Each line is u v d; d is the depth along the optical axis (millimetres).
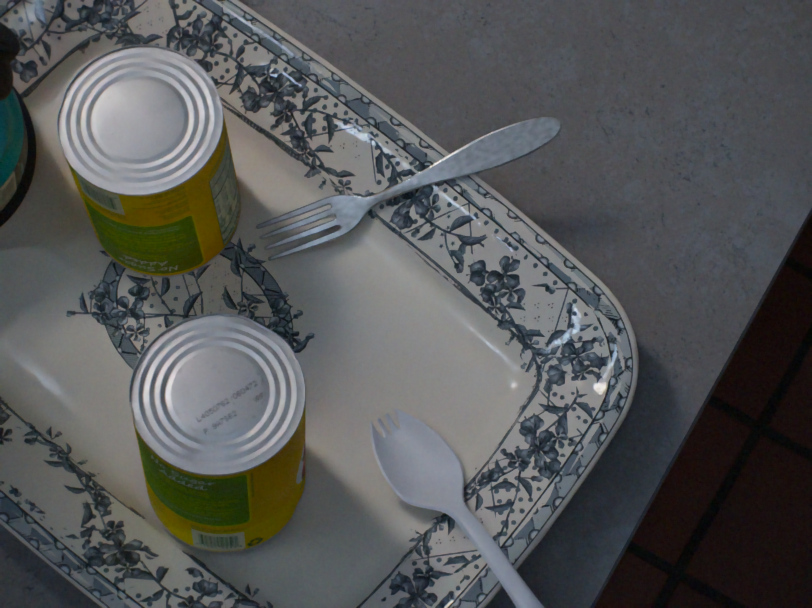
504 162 946
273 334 846
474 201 947
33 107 990
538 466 904
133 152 875
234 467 817
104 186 870
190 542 901
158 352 839
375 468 928
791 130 1000
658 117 1003
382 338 951
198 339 843
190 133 879
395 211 959
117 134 878
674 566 1656
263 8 1024
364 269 964
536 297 937
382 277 962
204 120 881
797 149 996
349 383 943
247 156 984
